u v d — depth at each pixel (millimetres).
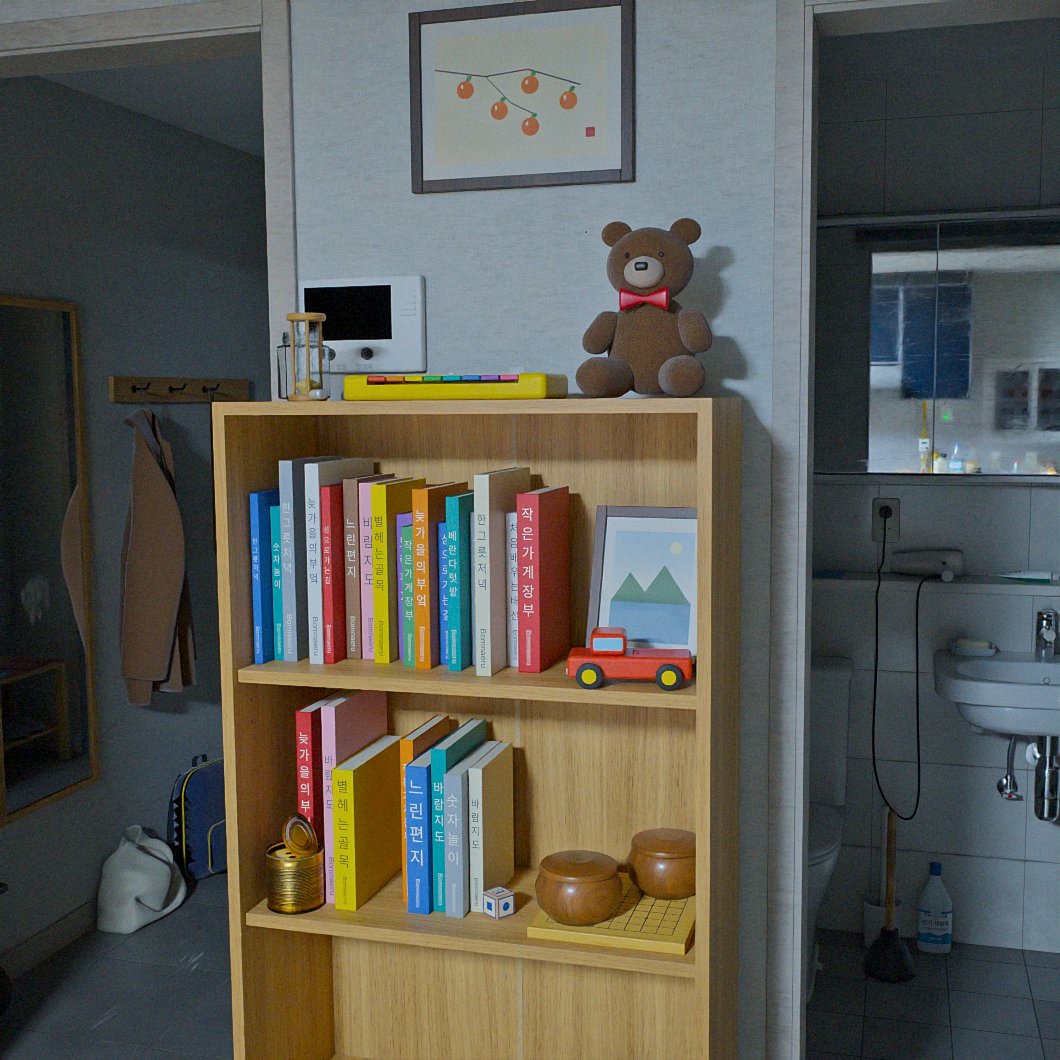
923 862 3537
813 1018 3112
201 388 4179
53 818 3519
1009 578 3444
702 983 1671
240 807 1851
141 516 3732
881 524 3622
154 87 3533
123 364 3791
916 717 3477
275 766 1952
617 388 1745
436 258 2010
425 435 2023
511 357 1991
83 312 3602
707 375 1909
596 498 1955
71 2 2144
